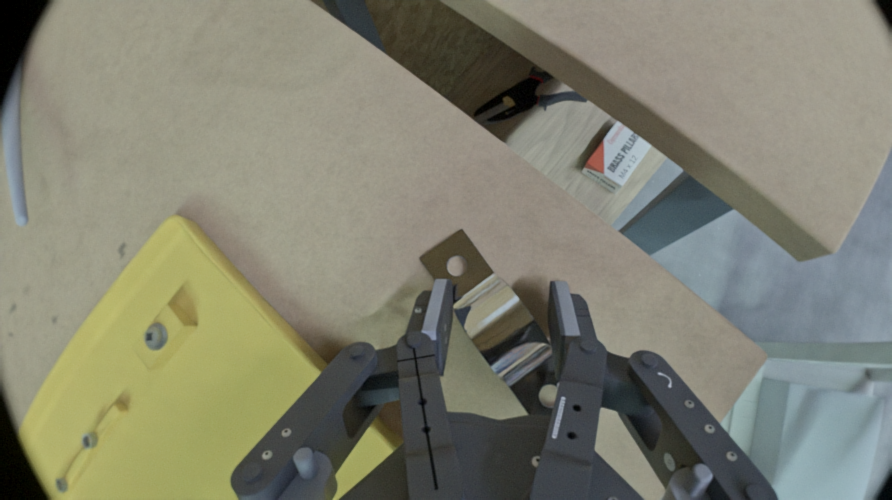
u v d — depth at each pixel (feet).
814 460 2.332
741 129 0.637
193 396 0.630
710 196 0.950
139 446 0.622
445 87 3.418
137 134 0.753
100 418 0.638
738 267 3.403
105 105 0.779
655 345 0.589
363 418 0.451
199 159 0.724
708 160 0.655
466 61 3.394
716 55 0.666
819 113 0.629
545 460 0.305
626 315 0.601
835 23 0.658
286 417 0.376
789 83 0.644
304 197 0.687
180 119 0.747
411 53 2.750
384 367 0.453
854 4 0.663
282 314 0.652
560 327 0.481
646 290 0.605
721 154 0.633
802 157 0.618
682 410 0.365
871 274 3.258
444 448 0.324
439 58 3.054
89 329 0.642
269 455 0.338
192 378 0.636
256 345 0.636
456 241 0.638
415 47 2.738
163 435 0.622
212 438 0.614
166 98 0.761
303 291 0.656
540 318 0.612
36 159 0.778
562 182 2.723
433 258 0.636
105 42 0.818
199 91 0.755
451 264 0.641
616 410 0.442
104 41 0.819
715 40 0.672
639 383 0.407
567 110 2.818
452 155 0.676
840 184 0.604
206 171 0.718
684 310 0.594
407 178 0.676
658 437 0.413
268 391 0.620
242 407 0.619
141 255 0.645
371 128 0.700
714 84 0.657
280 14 0.771
